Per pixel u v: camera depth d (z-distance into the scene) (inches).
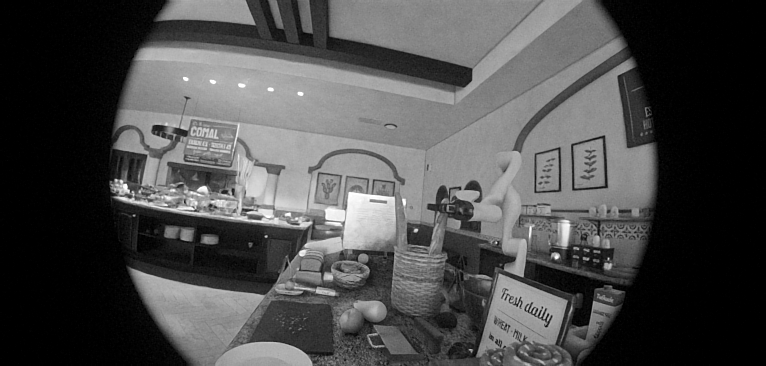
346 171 322.52
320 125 283.68
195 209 136.70
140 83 191.28
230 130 175.73
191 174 364.99
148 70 167.15
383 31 142.73
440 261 38.55
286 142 308.43
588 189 105.33
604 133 99.81
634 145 83.44
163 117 280.17
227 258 150.05
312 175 313.25
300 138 312.57
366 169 328.17
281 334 26.31
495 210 36.13
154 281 101.88
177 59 155.46
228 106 245.77
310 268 47.31
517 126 163.59
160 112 279.95
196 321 79.62
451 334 31.59
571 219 112.49
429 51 157.13
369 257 78.05
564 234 102.87
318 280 45.11
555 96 128.09
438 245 42.65
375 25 138.17
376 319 32.34
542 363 9.28
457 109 201.14
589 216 95.80
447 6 117.80
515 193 43.01
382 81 183.87
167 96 224.97
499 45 138.48
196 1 119.13
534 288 17.53
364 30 143.38
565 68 125.18
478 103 185.68
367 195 64.66
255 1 111.95
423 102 195.21
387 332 30.75
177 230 134.42
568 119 121.59
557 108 129.80
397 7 122.66
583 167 109.76
